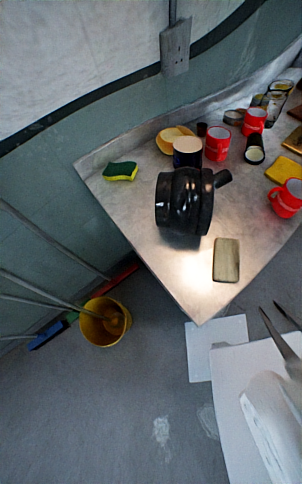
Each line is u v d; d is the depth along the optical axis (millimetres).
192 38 443
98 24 327
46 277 880
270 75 733
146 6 355
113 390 1025
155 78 463
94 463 898
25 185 472
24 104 335
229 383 435
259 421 365
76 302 1325
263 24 566
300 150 527
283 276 1197
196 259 434
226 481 820
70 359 1141
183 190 329
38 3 286
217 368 460
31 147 406
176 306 1231
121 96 453
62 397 1033
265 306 1135
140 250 462
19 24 285
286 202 395
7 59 294
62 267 917
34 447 965
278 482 362
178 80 509
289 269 1209
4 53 290
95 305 1113
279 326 1058
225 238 424
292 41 714
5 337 835
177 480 837
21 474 942
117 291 1326
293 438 292
